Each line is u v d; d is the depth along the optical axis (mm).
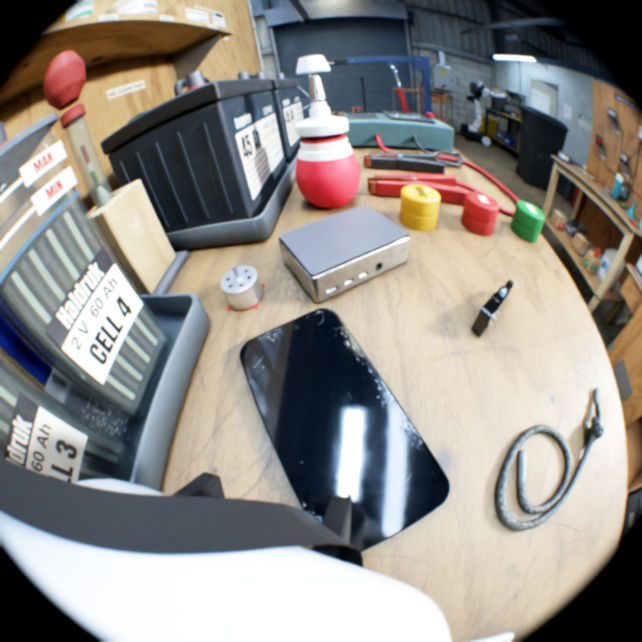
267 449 133
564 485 68
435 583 64
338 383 145
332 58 3764
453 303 181
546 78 1370
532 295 172
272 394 146
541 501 73
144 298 191
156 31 170
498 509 81
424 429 127
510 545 63
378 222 211
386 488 103
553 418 105
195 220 270
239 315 202
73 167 237
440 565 71
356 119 422
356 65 3839
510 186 2249
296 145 456
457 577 62
